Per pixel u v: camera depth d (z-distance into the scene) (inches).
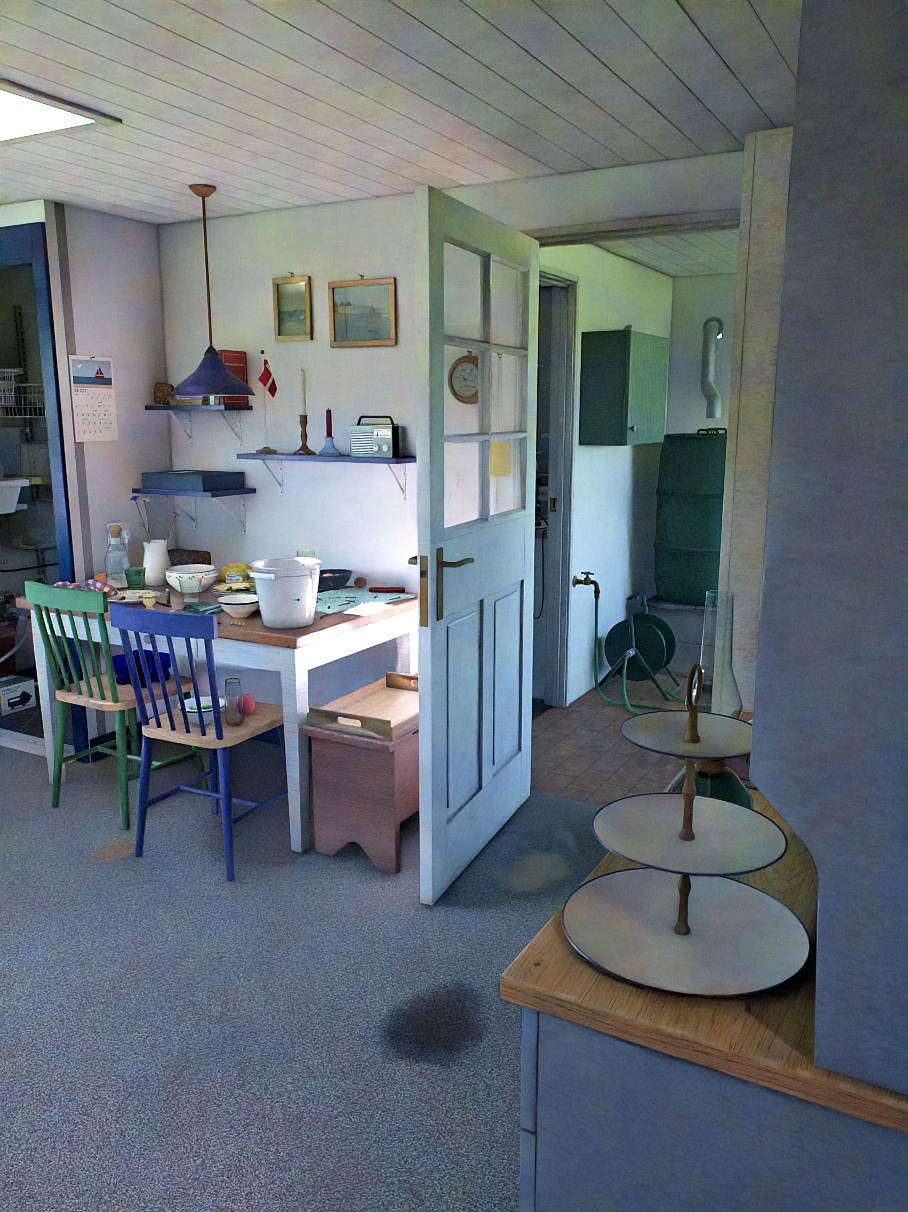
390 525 146.25
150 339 159.09
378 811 118.44
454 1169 72.87
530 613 135.83
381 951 101.99
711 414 203.29
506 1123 77.53
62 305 143.78
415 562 105.62
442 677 108.19
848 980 31.58
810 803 31.15
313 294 145.62
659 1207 36.70
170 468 165.70
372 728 115.47
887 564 28.76
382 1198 70.23
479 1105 79.51
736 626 71.67
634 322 199.40
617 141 108.85
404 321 138.81
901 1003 30.88
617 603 207.66
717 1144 35.01
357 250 140.53
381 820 118.46
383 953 101.61
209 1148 74.97
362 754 118.08
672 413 224.52
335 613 130.17
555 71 86.55
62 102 94.68
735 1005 36.02
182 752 161.33
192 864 121.54
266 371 147.13
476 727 120.15
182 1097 80.49
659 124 102.48
